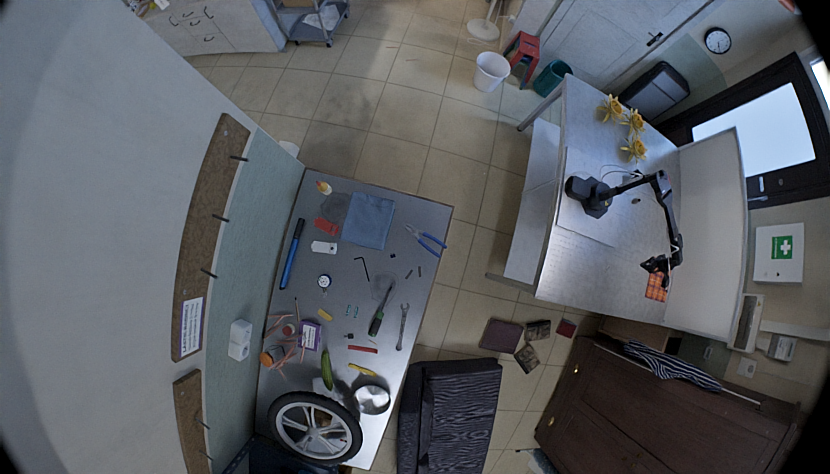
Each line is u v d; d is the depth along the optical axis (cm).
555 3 121.0
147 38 19.4
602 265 106.9
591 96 114.1
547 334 176.0
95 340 19.9
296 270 94.6
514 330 176.8
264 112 193.1
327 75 195.6
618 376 113.6
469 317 181.5
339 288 94.2
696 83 99.6
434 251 94.2
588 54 152.9
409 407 116.0
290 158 84.5
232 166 52.5
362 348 92.2
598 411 114.8
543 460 139.4
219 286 59.8
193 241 44.8
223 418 63.6
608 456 83.4
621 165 111.0
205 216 47.3
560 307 181.8
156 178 32.5
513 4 166.3
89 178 18.4
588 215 107.2
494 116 193.2
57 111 9.8
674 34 79.2
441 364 171.6
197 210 44.3
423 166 189.6
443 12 202.3
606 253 107.4
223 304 62.8
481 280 183.5
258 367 92.6
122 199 25.8
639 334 128.5
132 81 20.7
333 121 192.2
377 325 90.4
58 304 13.2
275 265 94.8
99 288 22.1
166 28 136.5
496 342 176.2
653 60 115.2
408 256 95.2
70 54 8.2
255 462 81.9
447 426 152.6
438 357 179.1
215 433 57.3
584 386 139.9
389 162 189.7
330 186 97.1
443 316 181.5
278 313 93.3
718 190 75.8
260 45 177.9
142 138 26.9
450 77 195.7
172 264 40.8
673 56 97.0
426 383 148.7
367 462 87.8
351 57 197.1
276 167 76.8
